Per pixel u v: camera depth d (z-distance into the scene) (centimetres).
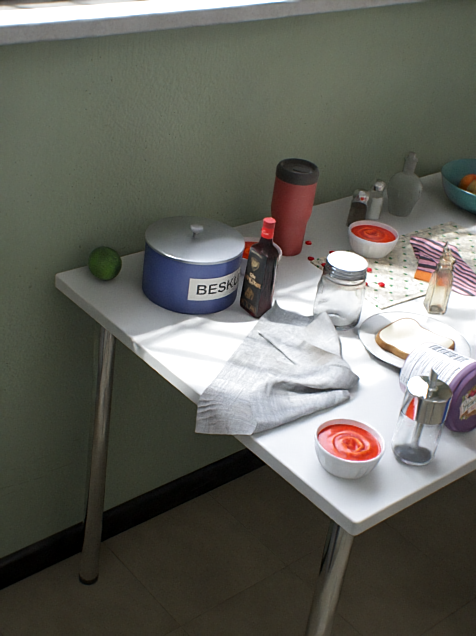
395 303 183.7
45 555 213.6
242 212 205.1
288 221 190.5
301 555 229.1
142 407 213.7
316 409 151.5
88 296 172.5
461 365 149.0
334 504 135.1
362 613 217.0
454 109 237.1
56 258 178.3
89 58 163.2
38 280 178.0
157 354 160.1
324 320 170.0
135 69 170.2
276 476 251.4
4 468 195.0
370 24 203.8
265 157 201.8
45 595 209.8
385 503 136.6
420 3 210.9
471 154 251.1
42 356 187.4
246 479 248.9
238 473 248.1
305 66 197.1
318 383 155.4
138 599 211.9
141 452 220.8
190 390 154.1
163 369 158.4
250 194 204.1
